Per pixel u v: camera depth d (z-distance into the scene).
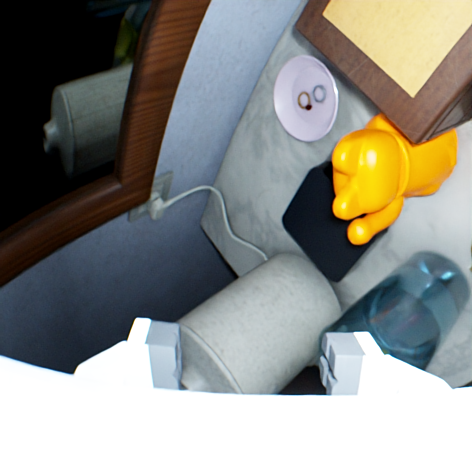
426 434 0.077
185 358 0.431
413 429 0.078
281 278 0.541
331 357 0.120
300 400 0.078
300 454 0.062
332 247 0.535
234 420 0.064
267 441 0.062
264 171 0.573
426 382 0.110
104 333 0.649
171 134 0.468
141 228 0.557
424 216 0.498
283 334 0.496
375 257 0.550
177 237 0.695
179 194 0.597
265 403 0.073
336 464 0.062
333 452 0.065
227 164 0.602
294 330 0.513
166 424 0.055
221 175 0.618
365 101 0.469
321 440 0.067
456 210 0.479
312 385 2.193
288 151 0.541
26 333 0.371
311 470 0.059
